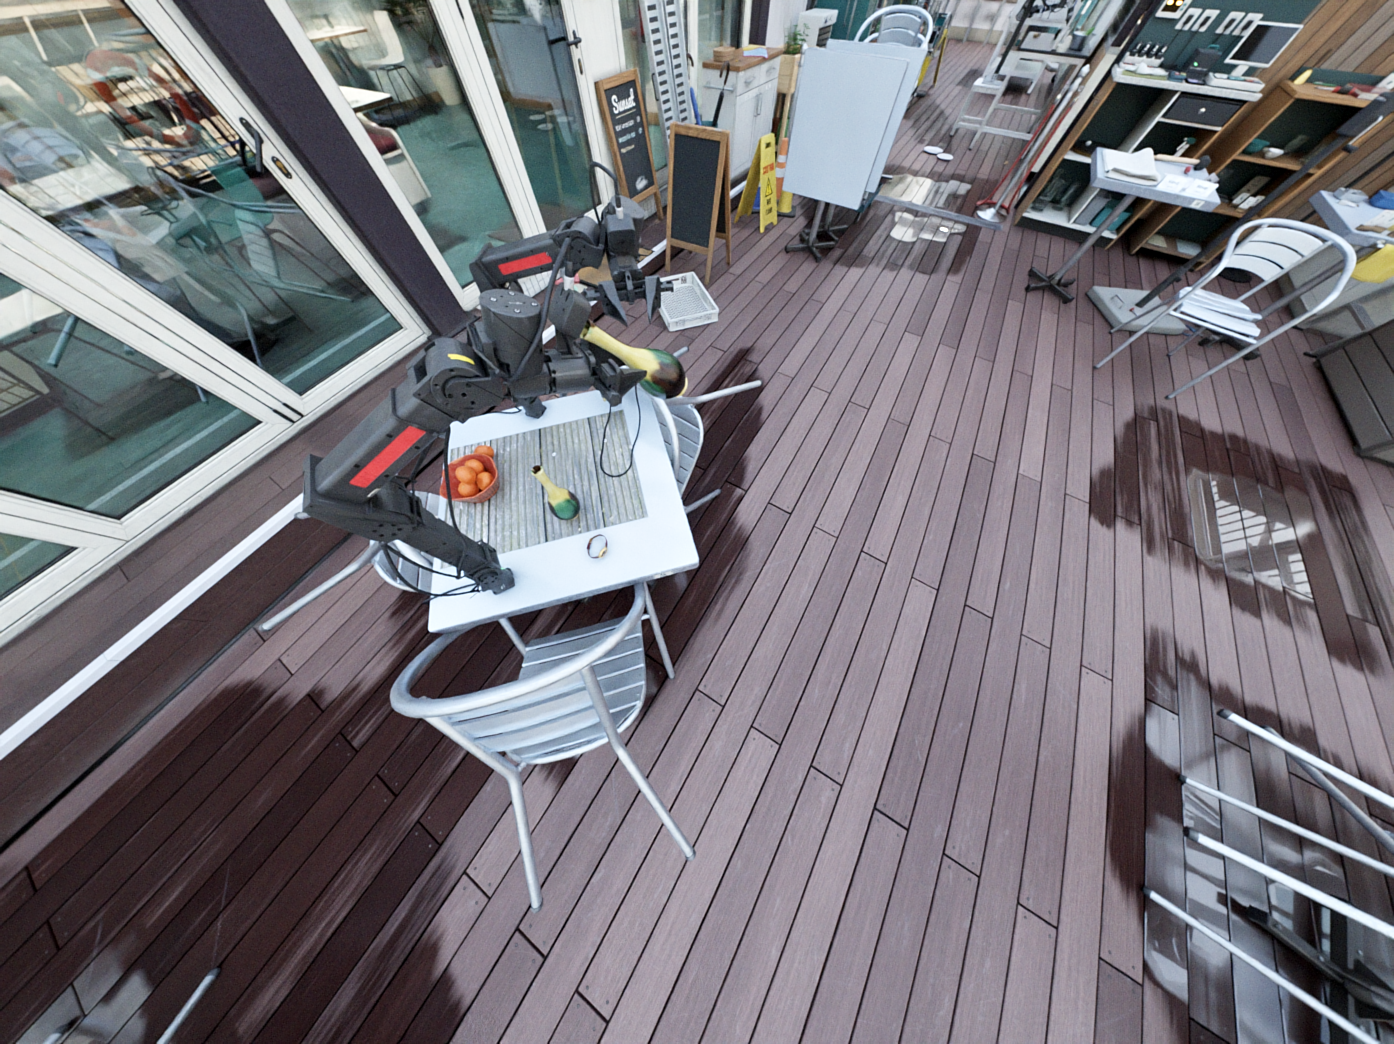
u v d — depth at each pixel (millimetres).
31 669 1087
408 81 4139
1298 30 1891
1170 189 1776
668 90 2282
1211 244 1975
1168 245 2720
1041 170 2978
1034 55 3313
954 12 7555
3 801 1031
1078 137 2720
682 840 761
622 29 2063
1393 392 1742
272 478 1460
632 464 908
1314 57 2007
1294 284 2445
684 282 2566
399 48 3665
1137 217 2637
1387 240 1524
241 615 1388
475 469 834
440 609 736
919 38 2243
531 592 752
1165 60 2270
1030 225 3025
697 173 2114
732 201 3161
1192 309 1731
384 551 452
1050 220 2917
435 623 722
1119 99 2484
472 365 337
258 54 995
